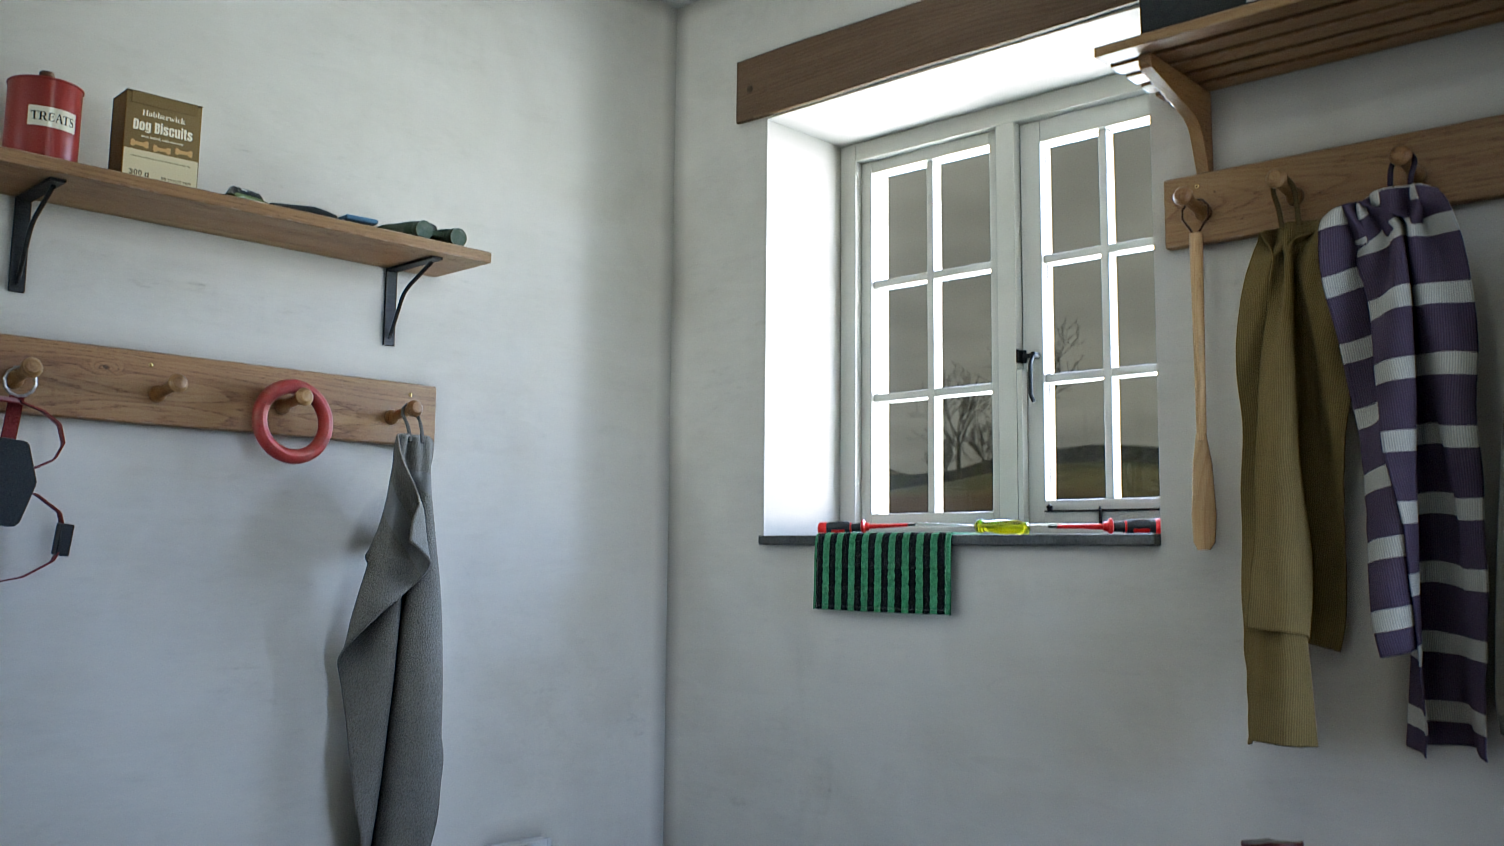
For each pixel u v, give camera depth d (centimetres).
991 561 231.9
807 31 274.8
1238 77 203.6
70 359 195.8
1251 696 186.4
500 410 258.9
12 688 188.4
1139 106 249.8
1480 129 179.3
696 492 286.1
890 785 242.9
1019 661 226.1
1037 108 263.4
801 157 288.7
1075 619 219.3
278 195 225.8
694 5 300.8
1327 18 180.4
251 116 222.9
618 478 281.3
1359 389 181.2
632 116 291.6
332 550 229.2
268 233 215.2
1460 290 171.4
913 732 240.3
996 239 270.2
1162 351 212.5
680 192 298.4
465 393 252.8
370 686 222.4
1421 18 179.6
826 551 255.0
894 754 242.9
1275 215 199.0
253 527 218.4
